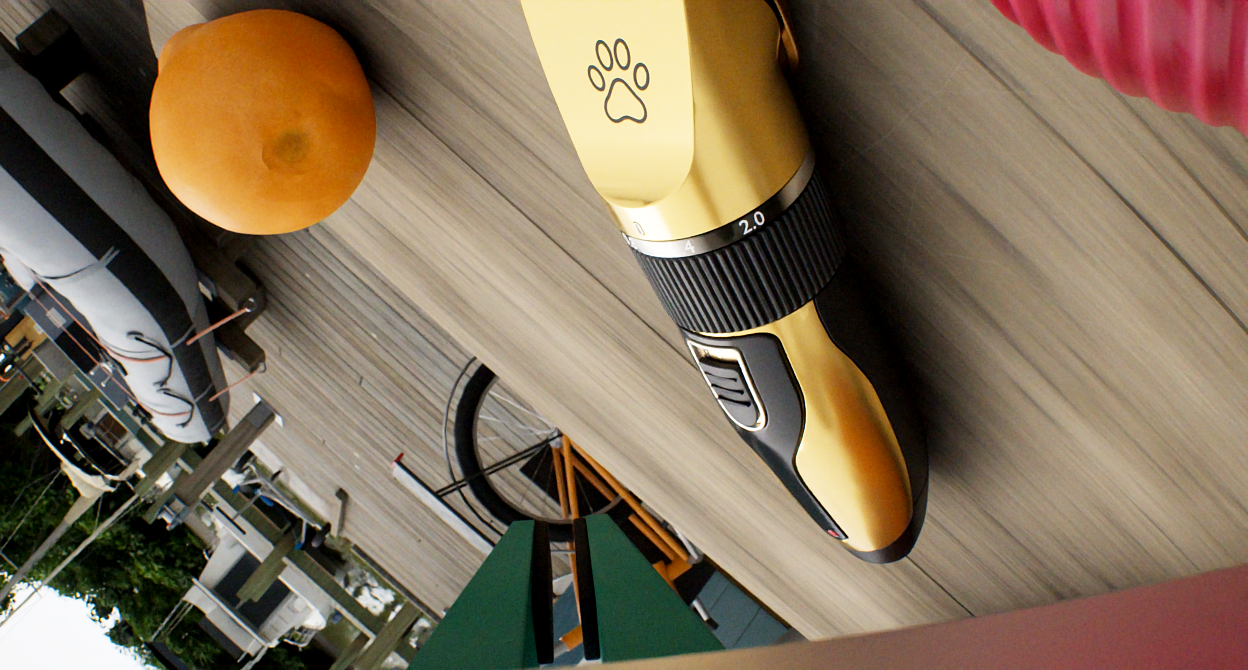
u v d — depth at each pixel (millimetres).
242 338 4165
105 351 3385
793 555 364
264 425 6368
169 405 3889
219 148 253
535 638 121
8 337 6802
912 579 318
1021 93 159
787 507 337
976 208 186
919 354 230
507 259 331
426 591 8130
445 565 6479
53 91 3405
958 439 245
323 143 269
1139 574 235
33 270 2707
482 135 282
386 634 11936
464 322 398
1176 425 190
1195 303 165
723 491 360
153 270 2849
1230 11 57
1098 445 211
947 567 297
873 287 223
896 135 185
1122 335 183
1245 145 137
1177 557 220
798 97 194
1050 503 239
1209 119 73
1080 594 260
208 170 256
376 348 3761
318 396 5105
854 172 200
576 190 272
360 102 280
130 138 3942
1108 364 191
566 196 278
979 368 220
